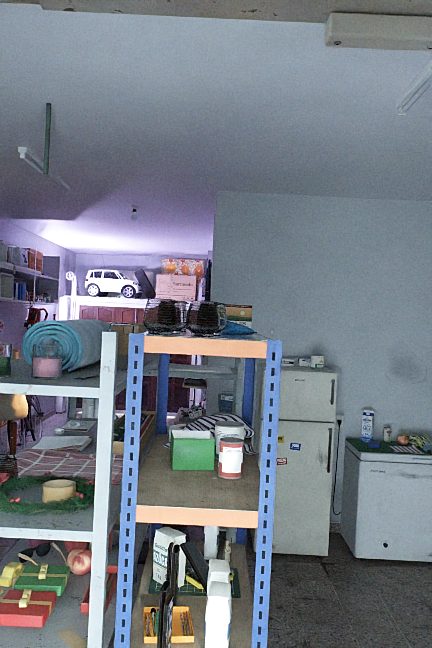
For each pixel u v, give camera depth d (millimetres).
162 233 8068
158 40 2388
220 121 3338
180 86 2857
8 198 6035
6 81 2903
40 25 2311
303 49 2404
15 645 1585
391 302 5183
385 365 5191
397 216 5172
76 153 4172
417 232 5172
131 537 1464
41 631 1660
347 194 5058
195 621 1740
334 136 3504
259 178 4642
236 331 1796
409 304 5182
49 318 9793
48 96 3080
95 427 2786
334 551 4773
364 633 3529
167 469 1820
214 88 2860
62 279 10500
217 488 1644
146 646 1597
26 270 6979
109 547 2230
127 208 6270
